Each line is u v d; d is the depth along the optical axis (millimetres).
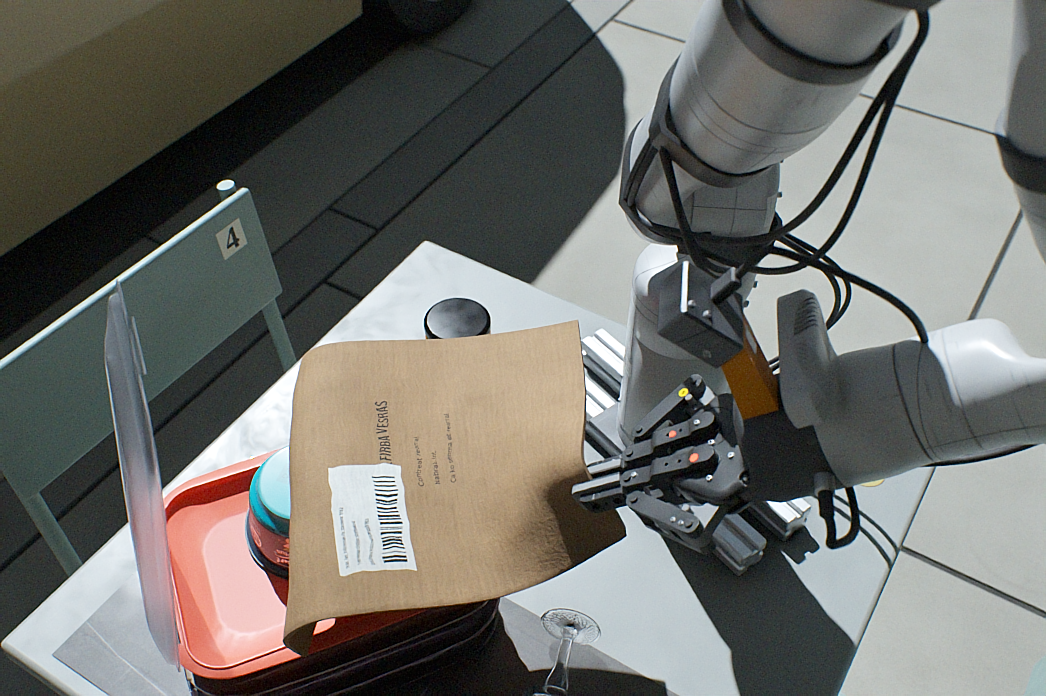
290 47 2447
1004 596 1726
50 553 1780
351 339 1099
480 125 2650
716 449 636
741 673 841
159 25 2068
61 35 1888
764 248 534
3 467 1009
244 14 2255
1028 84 432
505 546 707
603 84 2779
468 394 766
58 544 1111
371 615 746
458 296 1144
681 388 688
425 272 1171
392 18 2751
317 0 2450
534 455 711
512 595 889
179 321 1132
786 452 590
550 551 704
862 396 570
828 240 568
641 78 2799
